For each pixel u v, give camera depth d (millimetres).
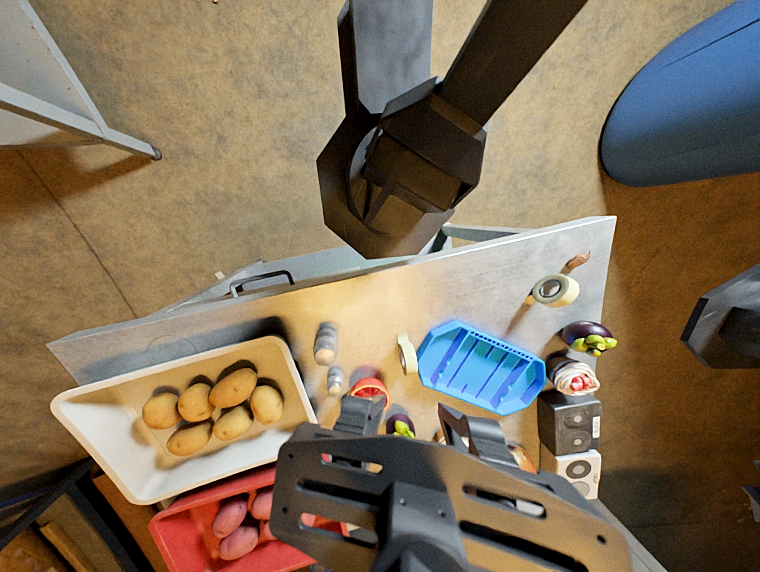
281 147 992
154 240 1056
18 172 958
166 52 886
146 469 430
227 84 920
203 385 397
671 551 2094
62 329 1137
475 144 180
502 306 433
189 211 1033
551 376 463
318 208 1077
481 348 454
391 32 257
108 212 1011
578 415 474
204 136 959
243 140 974
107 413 394
